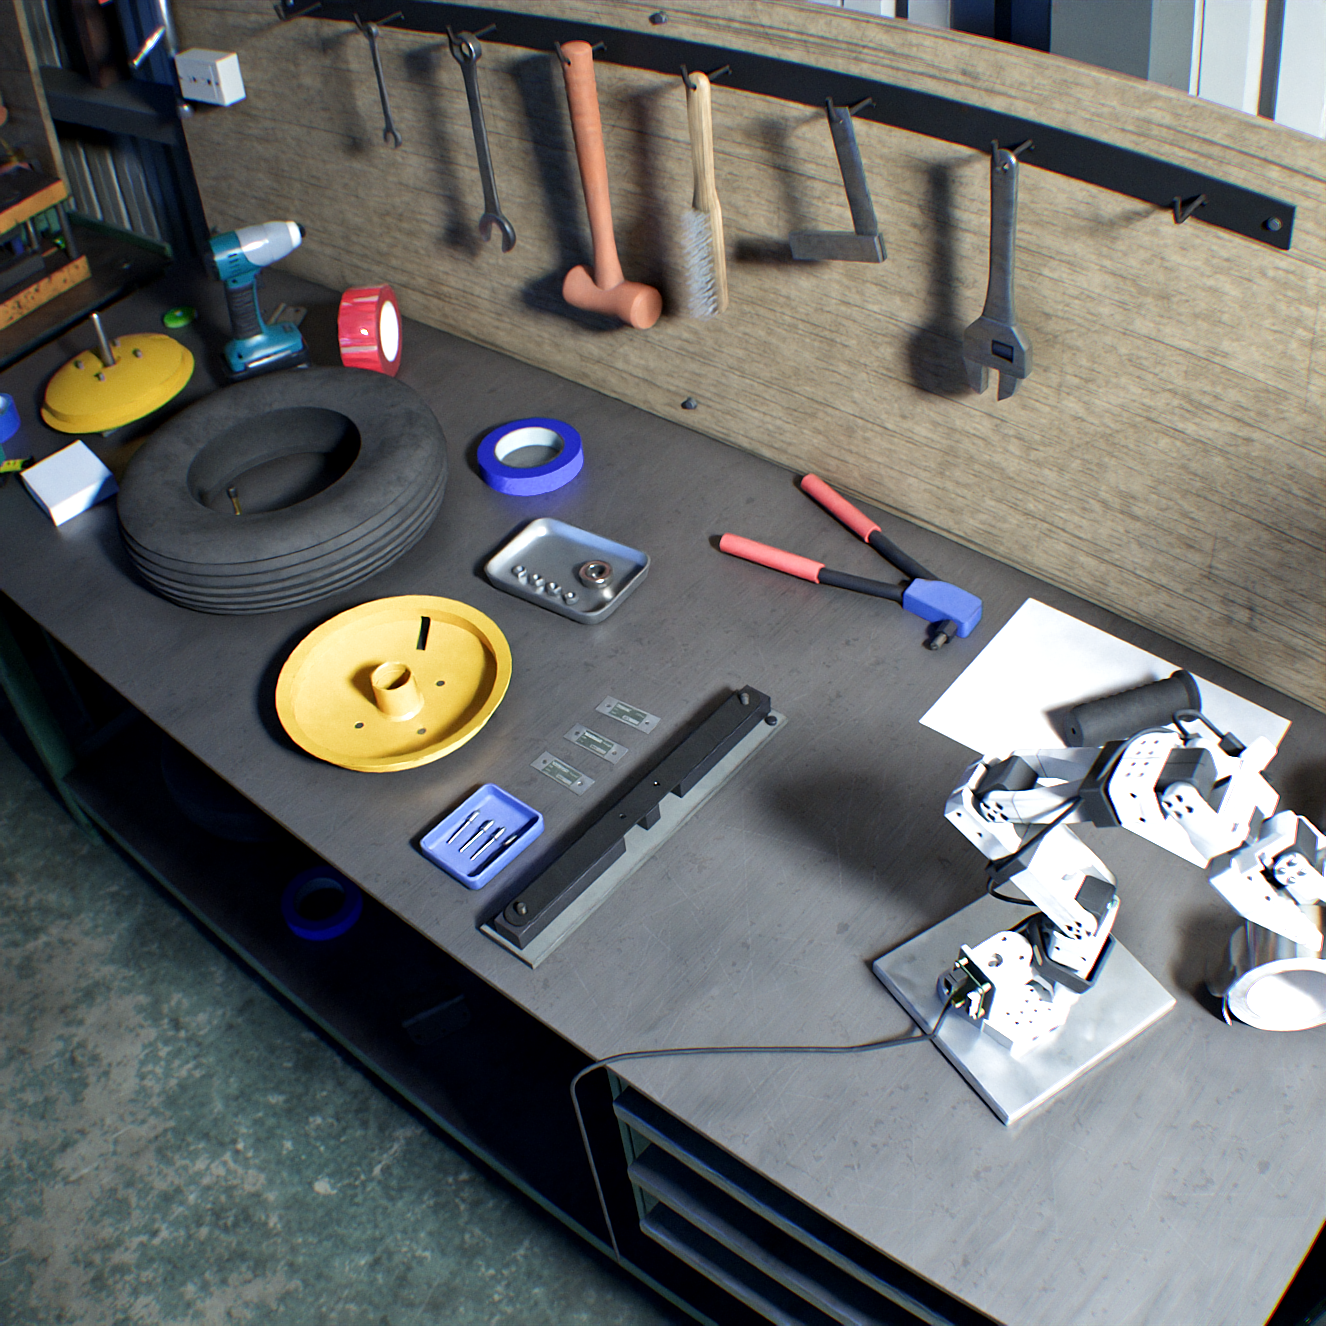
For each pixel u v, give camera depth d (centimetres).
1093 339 115.0
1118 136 100.6
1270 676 122.5
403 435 148.5
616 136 138.9
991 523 137.0
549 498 153.2
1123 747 82.0
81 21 208.7
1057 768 88.0
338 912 195.4
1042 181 108.5
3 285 212.3
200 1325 167.9
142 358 175.3
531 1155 168.0
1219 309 104.0
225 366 173.4
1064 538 131.3
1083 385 118.8
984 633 132.1
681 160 135.1
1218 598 121.9
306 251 193.1
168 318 192.6
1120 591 130.2
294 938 195.5
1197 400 111.0
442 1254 175.5
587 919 112.4
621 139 138.7
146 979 212.1
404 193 169.2
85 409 170.3
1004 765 89.3
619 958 109.4
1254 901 79.5
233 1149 189.0
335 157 174.2
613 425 162.4
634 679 131.8
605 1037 104.2
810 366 141.1
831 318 135.0
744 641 134.2
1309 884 76.5
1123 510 124.1
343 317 165.9
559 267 158.2
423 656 136.3
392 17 146.6
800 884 113.0
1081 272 111.6
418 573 145.9
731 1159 104.1
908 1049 100.9
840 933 109.2
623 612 138.7
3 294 212.0
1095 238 108.4
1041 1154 93.0
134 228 254.4
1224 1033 98.0
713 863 115.4
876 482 144.9
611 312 148.6
